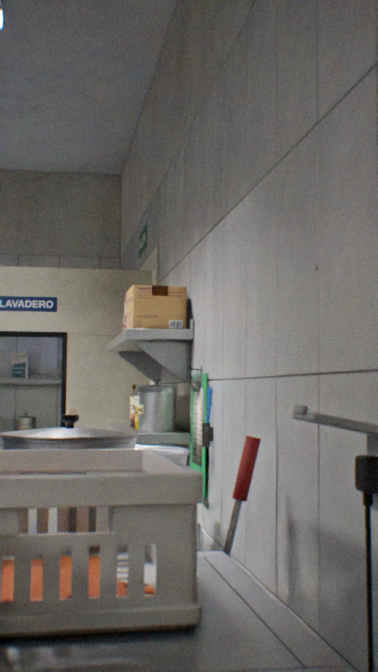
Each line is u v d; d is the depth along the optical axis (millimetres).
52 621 872
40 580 1082
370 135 1099
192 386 2316
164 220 3146
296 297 1420
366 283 1104
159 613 895
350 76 1178
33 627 868
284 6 1530
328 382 1249
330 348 1241
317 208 1316
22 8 2943
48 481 881
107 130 4314
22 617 867
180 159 2771
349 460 1155
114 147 4615
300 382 1387
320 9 1320
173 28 2995
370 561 916
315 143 1332
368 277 1097
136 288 2445
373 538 1064
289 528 1436
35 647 847
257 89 1724
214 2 2216
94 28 3101
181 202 2733
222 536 1988
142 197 3950
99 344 3332
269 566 1561
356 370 1137
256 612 988
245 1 1848
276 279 1552
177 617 899
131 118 4122
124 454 1284
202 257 2325
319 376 1291
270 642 869
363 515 1099
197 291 2396
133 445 1587
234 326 1900
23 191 5099
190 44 2604
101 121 4171
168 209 3042
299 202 1412
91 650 839
